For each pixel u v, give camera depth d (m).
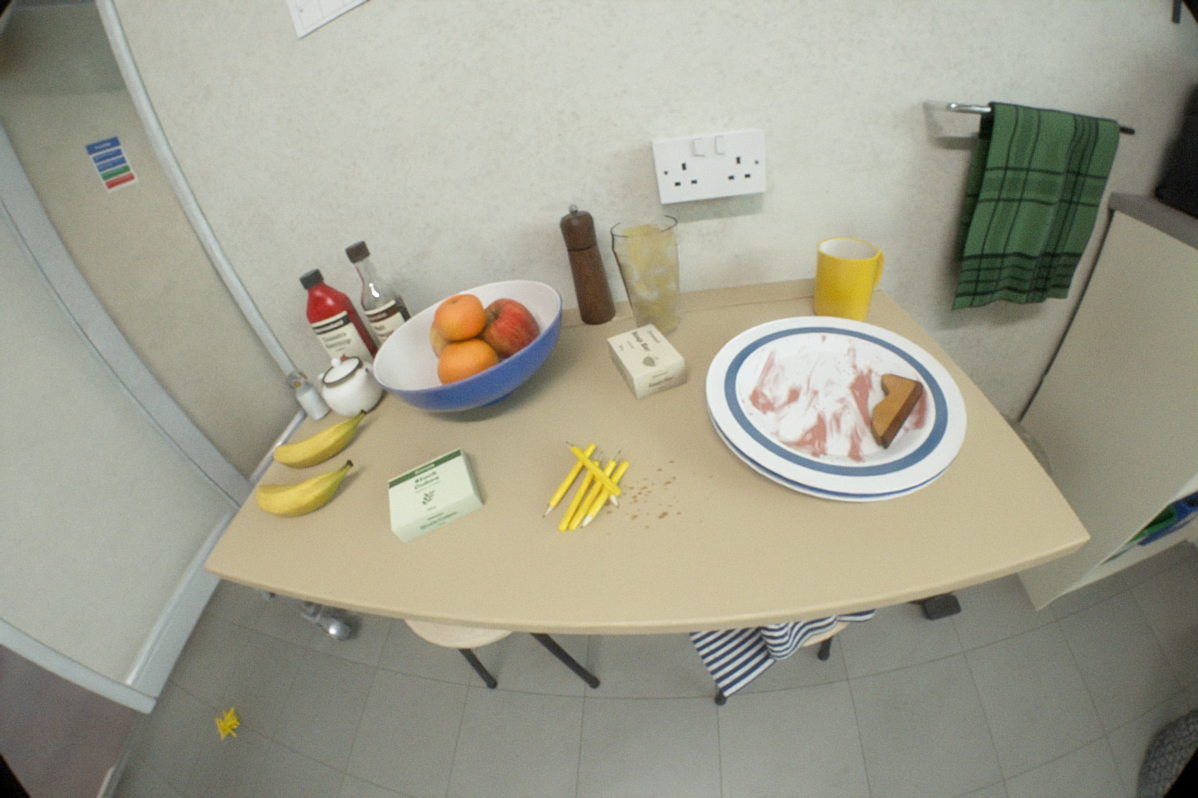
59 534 0.642
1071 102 0.322
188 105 0.420
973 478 0.268
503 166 0.518
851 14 0.342
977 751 0.458
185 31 0.340
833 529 0.277
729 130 0.457
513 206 0.556
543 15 0.386
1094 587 0.572
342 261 0.621
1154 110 0.265
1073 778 0.315
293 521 0.396
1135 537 0.439
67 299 0.703
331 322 0.546
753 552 0.281
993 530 0.229
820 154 0.468
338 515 0.393
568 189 0.536
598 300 0.573
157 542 0.984
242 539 0.384
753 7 0.359
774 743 0.623
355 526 0.376
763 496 0.317
